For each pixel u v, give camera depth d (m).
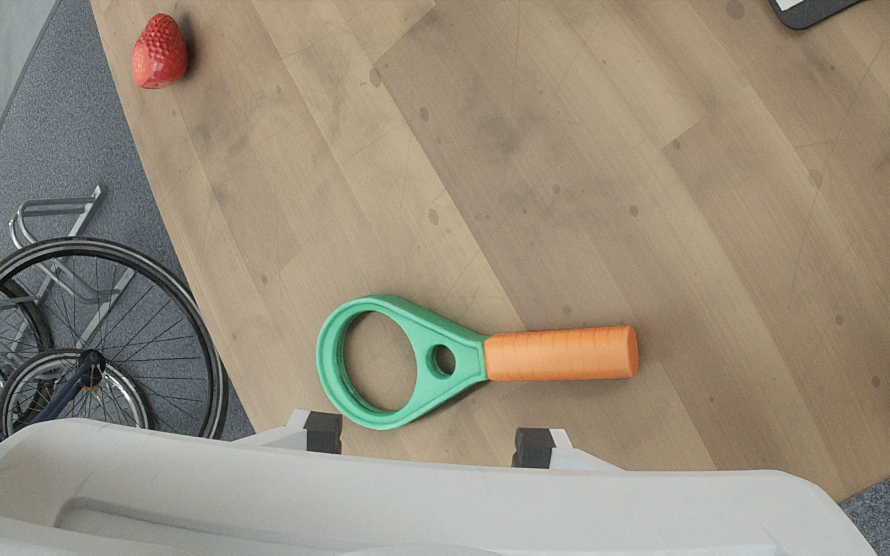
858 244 0.192
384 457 0.312
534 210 0.258
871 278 0.191
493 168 0.266
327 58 0.307
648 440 0.242
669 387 0.236
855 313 0.195
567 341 0.242
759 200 0.211
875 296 0.190
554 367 0.245
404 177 0.290
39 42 2.110
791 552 0.111
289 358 0.340
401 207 0.292
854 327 0.196
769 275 0.212
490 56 0.261
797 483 0.141
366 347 0.311
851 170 0.191
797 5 0.190
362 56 0.296
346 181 0.307
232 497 0.123
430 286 0.288
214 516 0.115
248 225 0.347
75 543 0.083
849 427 0.198
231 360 0.366
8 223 2.359
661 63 0.224
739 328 0.219
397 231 0.295
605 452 0.252
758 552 0.116
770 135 0.206
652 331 0.237
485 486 0.138
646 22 0.225
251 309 0.352
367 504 0.127
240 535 0.114
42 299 2.166
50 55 2.054
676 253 0.230
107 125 1.828
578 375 0.241
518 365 0.253
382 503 0.128
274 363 0.347
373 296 0.294
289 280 0.334
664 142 0.227
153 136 0.390
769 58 0.202
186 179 0.374
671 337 0.234
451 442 0.291
